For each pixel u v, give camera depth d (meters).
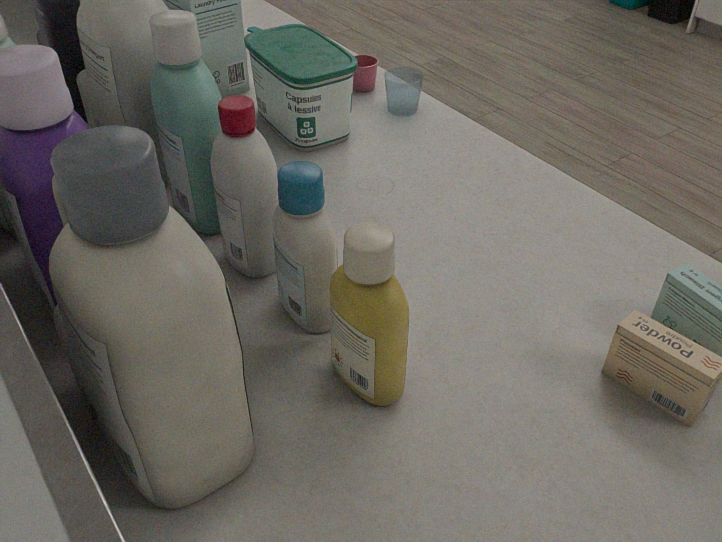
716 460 0.606
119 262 0.437
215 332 0.480
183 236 0.463
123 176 0.411
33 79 0.564
